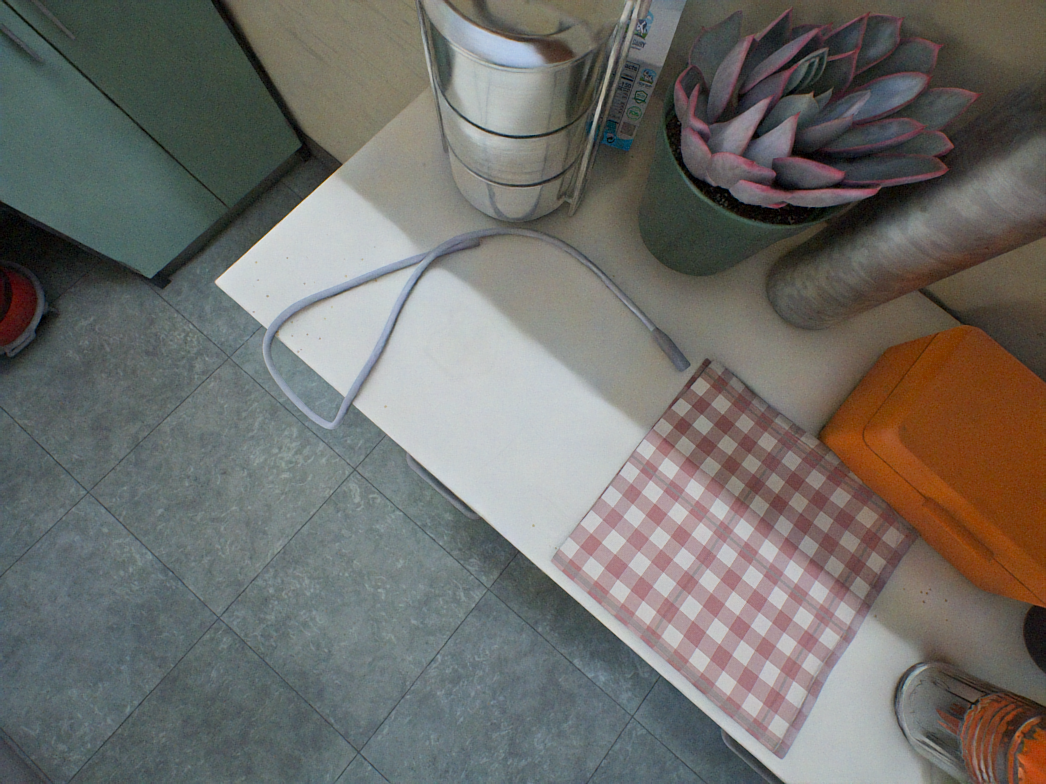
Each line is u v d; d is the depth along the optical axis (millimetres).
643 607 301
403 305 340
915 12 248
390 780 1052
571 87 230
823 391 345
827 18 276
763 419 331
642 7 201
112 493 1139
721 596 306
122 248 1062
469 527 1171
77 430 1163
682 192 262
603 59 234
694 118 220
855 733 300
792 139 214
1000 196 195
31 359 1192
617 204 367
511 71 212
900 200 237
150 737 1042
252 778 1037
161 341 1220
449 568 1149
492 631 1126
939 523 280
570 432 328
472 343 337
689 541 312
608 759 1085
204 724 1053
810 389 345
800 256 318
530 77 216
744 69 271
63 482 1137
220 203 1190
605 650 1132
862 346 354
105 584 1098
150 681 1063
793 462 325
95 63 801
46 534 1112
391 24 583
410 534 1160
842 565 314
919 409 277
